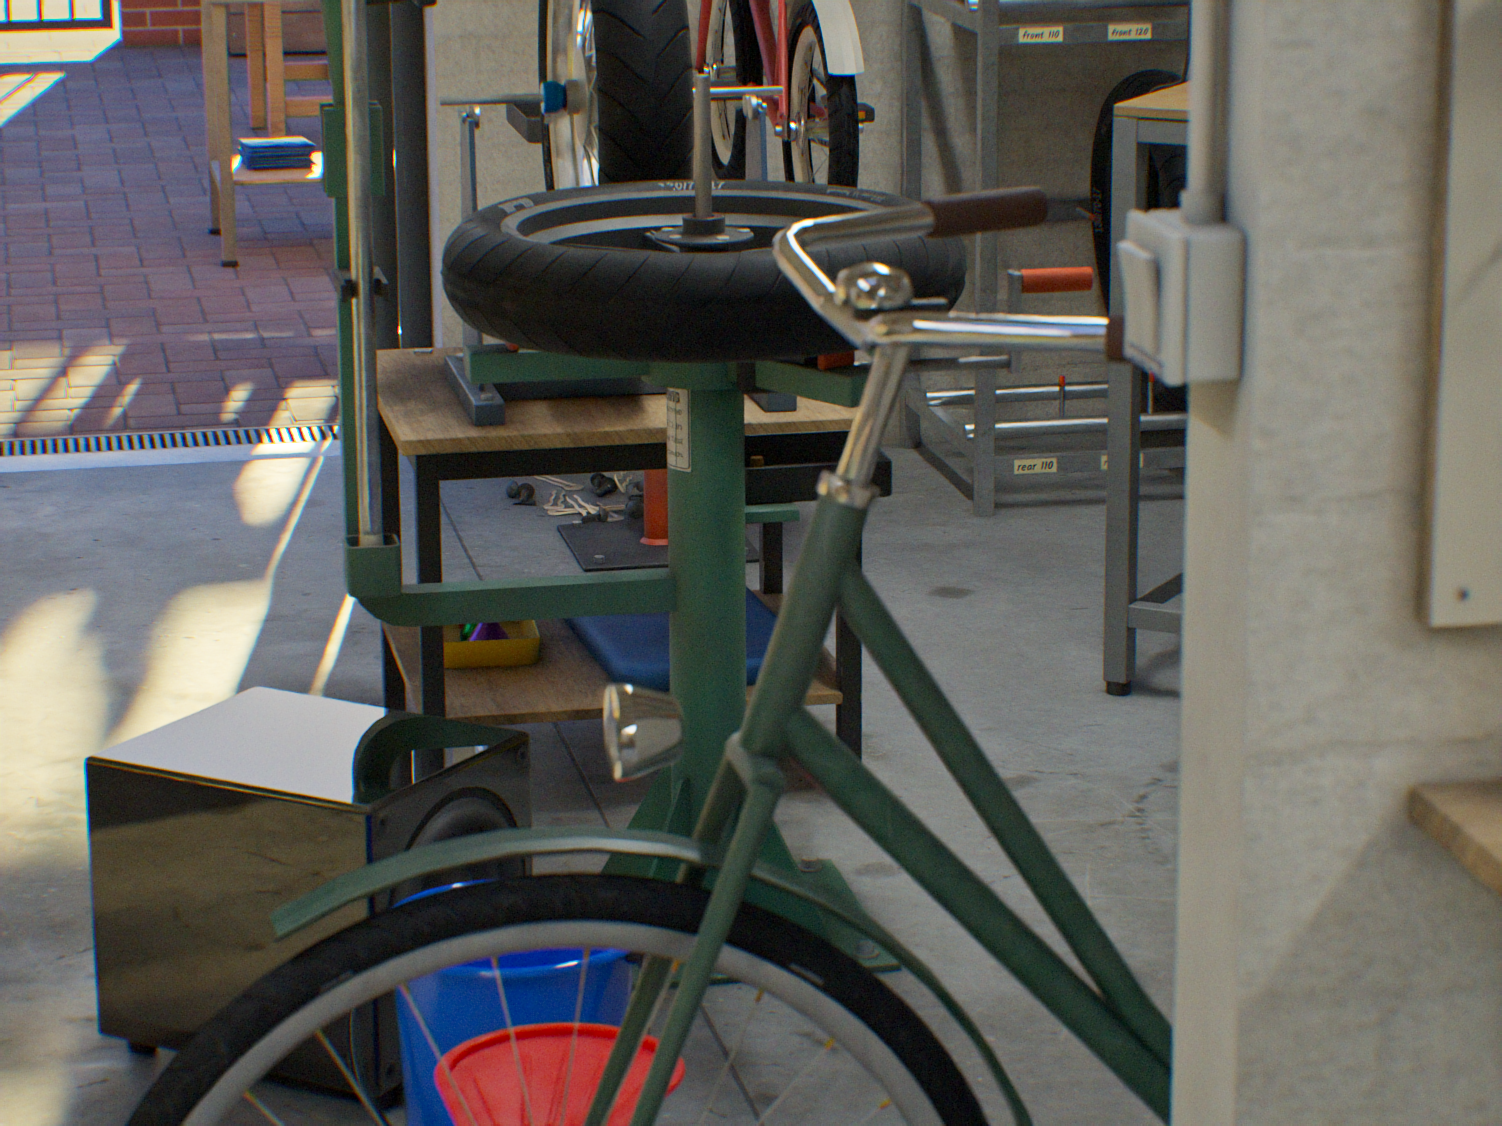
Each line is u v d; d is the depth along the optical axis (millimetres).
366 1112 3971
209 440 7103
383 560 4184
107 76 12404
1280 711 2156
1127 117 5225
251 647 5715
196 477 6809
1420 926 2207
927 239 4180
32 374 7708
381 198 6982
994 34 6282
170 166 10465
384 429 5266
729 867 2571
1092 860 4739
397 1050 3958
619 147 4616
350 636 5771
